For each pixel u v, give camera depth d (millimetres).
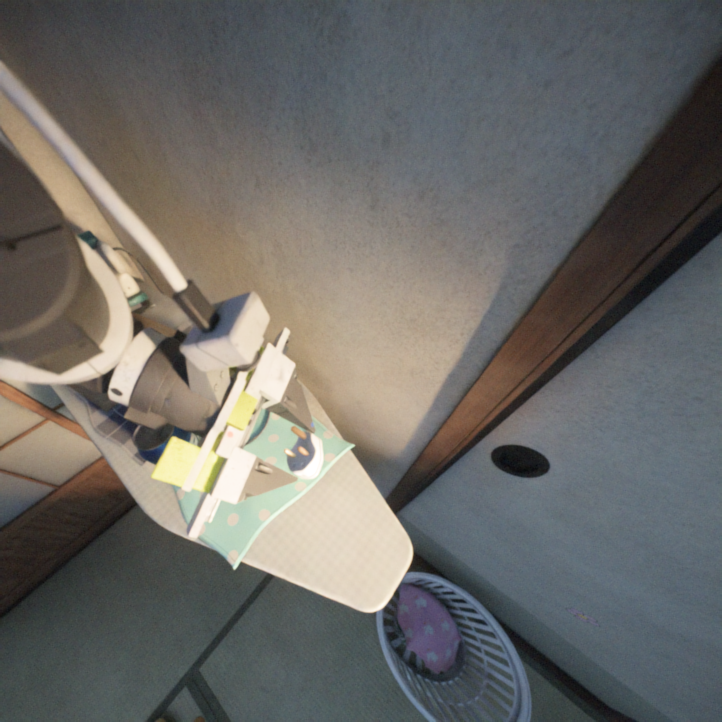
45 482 841
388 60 149
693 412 189
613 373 204
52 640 918
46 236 66
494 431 325
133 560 1050
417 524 763
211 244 406
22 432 723
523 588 585
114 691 837
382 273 245
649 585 331
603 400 222
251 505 338
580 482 294
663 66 102
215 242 394
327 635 888
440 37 132
